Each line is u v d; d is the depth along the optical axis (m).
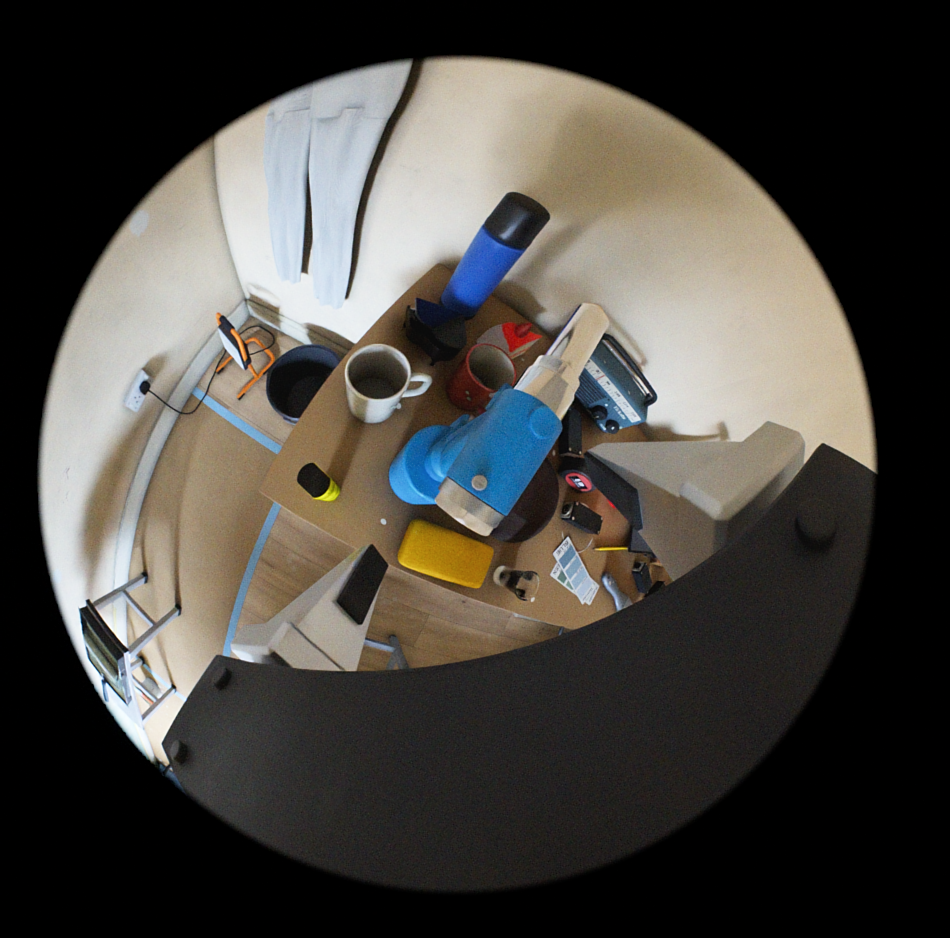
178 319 0.467
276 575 0.884
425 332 0.363
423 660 1.064
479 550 0.364
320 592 0.070
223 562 0.789
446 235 0.395
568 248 0.328
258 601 0.830
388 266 0.521
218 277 0.535
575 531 0.492
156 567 0.605
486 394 0.353
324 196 0.276
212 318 0.663
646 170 0.107
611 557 0.531
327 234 0.391
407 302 0.413
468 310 0.415
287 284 0.666
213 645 0.678
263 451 0.919
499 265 0.303
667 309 0.323
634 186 0.149
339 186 0.249
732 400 0.369
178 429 0.737
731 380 0.334
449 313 0.364
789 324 0.121
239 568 0.818
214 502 0.804
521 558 0.438
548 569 0.458
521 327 0.389
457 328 0.370
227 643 0.717
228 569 0.794
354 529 0.346
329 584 0.073
